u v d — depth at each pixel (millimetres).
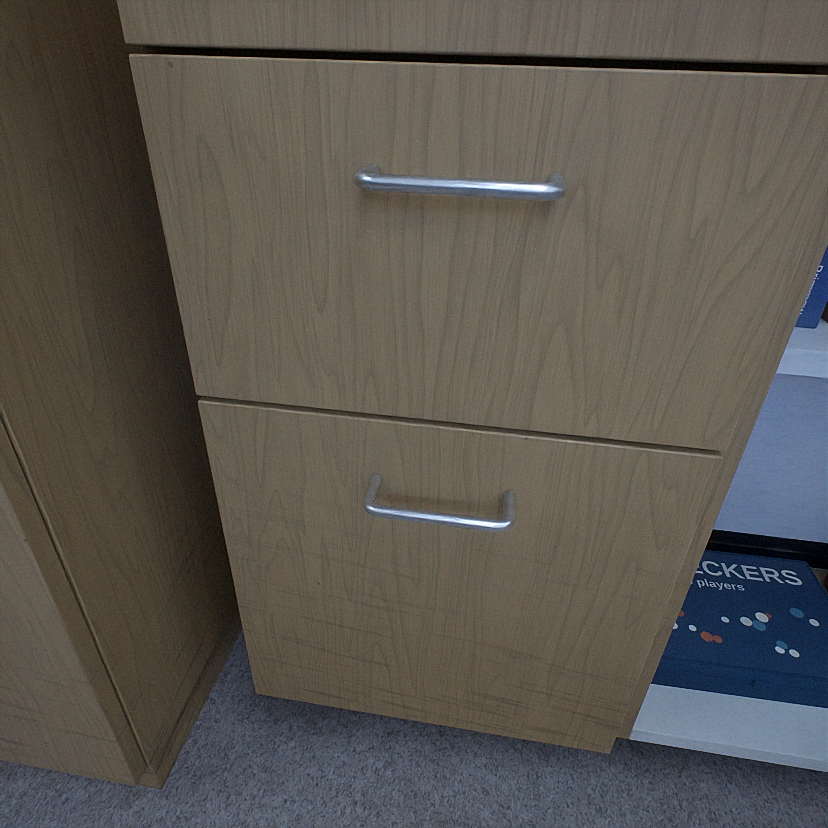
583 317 323
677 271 302
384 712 557
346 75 279
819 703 561
